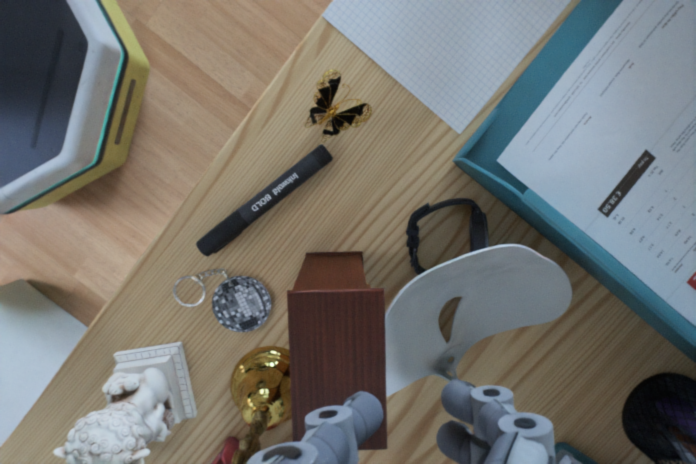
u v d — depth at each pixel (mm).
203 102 1093
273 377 393
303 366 266
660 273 407
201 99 1092
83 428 314
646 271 407
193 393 426
